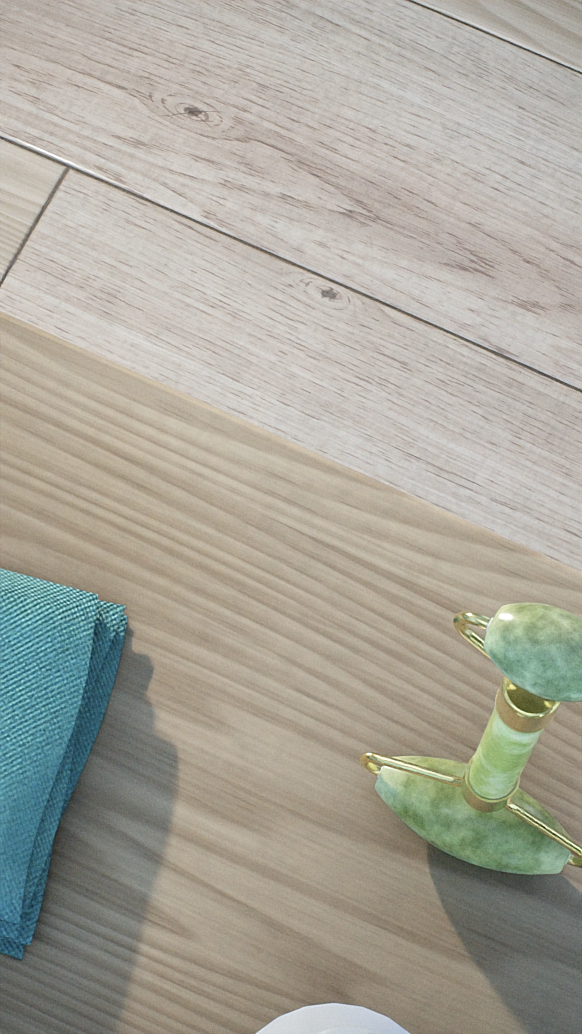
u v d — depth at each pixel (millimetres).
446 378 1421
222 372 1416
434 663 574
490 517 1391
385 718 569
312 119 1478
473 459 1403
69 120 1471
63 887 551
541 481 1401
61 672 554
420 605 579
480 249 1452
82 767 560
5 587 560
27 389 594
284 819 559
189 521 584
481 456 1404
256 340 1424
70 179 1457
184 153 1466
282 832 558
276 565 581
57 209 1449
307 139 1473
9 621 556
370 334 1429
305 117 1479
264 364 1419
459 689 572
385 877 555
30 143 1464
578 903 555
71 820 557
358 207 1458
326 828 559
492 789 506
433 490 1396
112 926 548
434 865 557
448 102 1487
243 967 546
